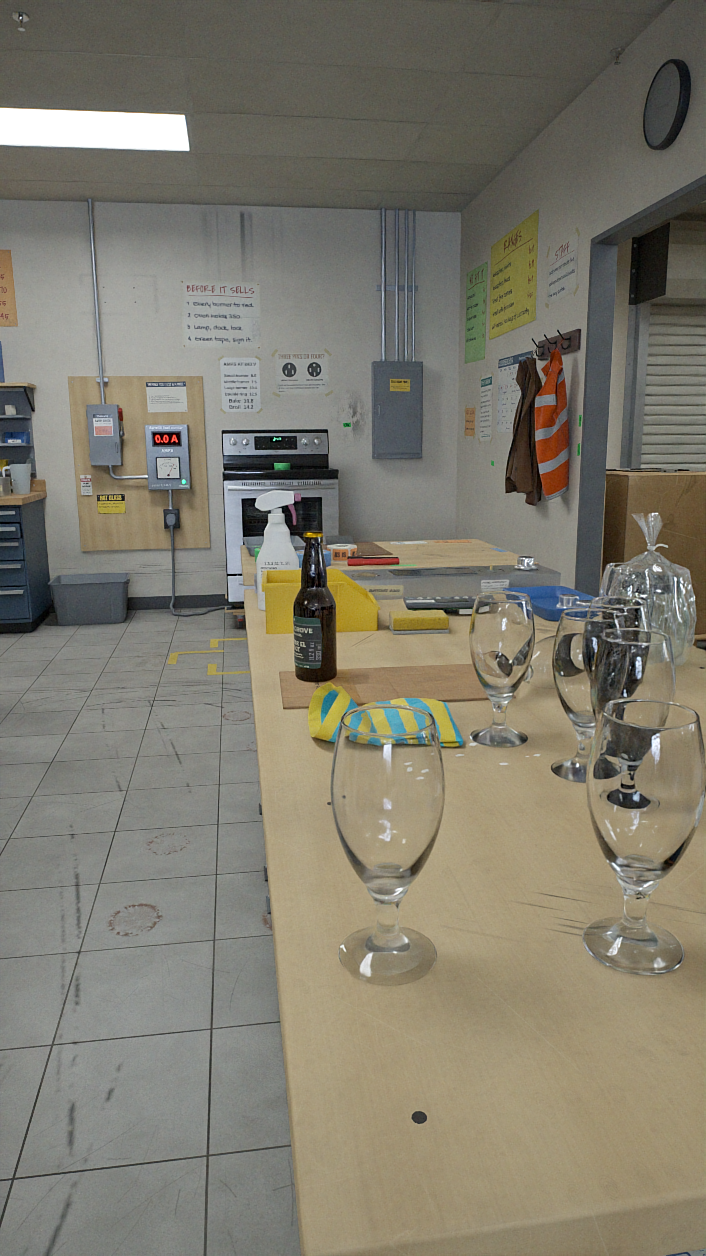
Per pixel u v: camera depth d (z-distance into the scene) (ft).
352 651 4.847
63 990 6.217
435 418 20.574
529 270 15.321
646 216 11.028
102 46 11.199
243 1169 4.660
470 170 16.606
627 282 20.541
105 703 13.132
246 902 7.405
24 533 17.580
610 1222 1.316
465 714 3.713
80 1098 5.178
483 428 18.567
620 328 20.763
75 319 18.890
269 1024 5.839
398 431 20.157
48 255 18.523
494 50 11.436
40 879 7.818
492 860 2.418
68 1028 5.808
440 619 5.249
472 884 2.288
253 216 18.971
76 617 18.780
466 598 5.916
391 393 19.937
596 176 12.447
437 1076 1.593
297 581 5.799
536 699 3.918
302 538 19.118
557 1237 1.307
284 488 17.489
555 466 13.712
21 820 9.054
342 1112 1.508
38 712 12.715
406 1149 1.427
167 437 19.361
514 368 16.390
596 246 12.603
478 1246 1.287
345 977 1.893
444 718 3.411
